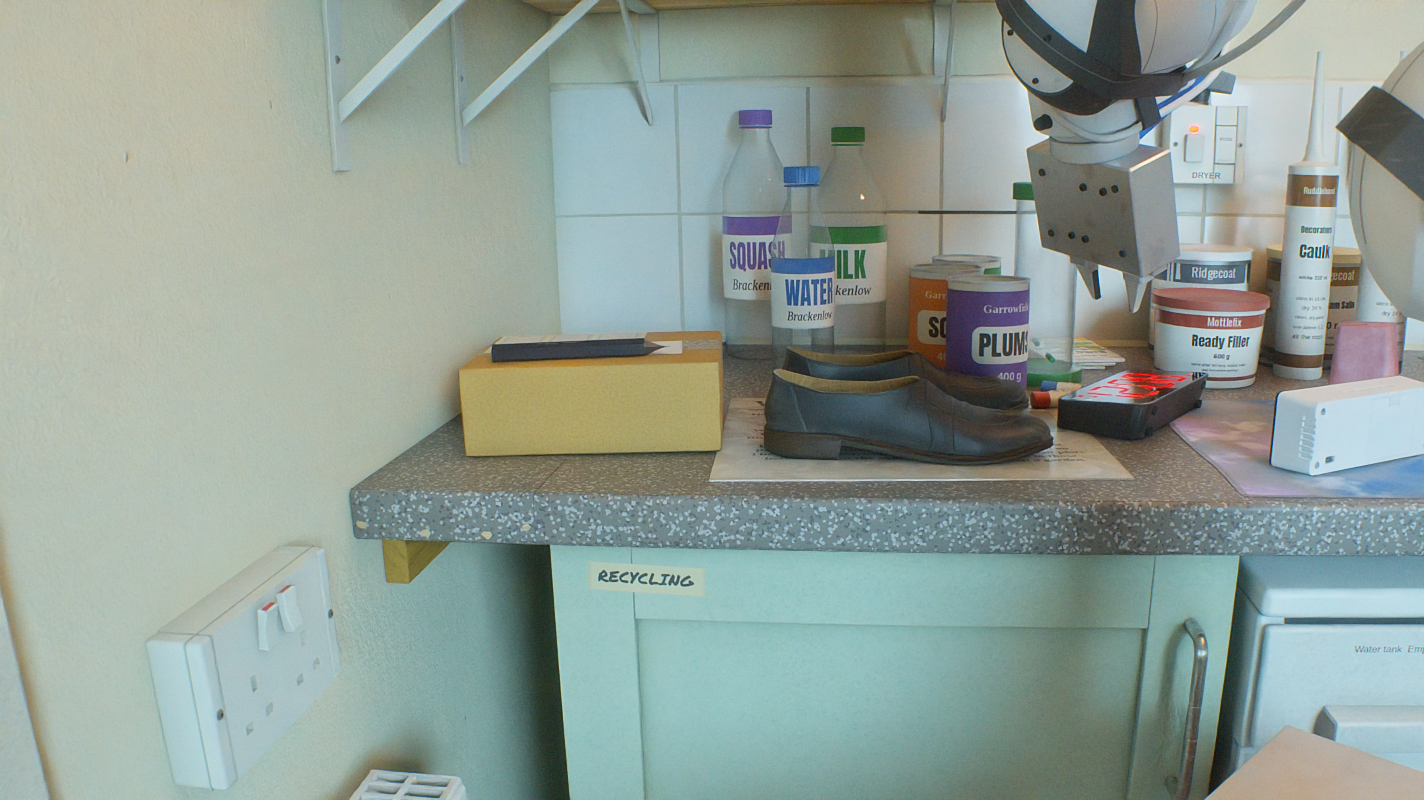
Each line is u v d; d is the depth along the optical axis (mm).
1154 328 1084
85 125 487
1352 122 332
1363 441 758
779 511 740
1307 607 720
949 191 1250
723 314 1317
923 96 1227
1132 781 787
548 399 842
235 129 618
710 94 1255
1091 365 1136
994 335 974
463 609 1016
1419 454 797
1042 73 647
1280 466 765
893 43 1222
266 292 660
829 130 1249
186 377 577
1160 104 818
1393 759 742
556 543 766
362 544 801
